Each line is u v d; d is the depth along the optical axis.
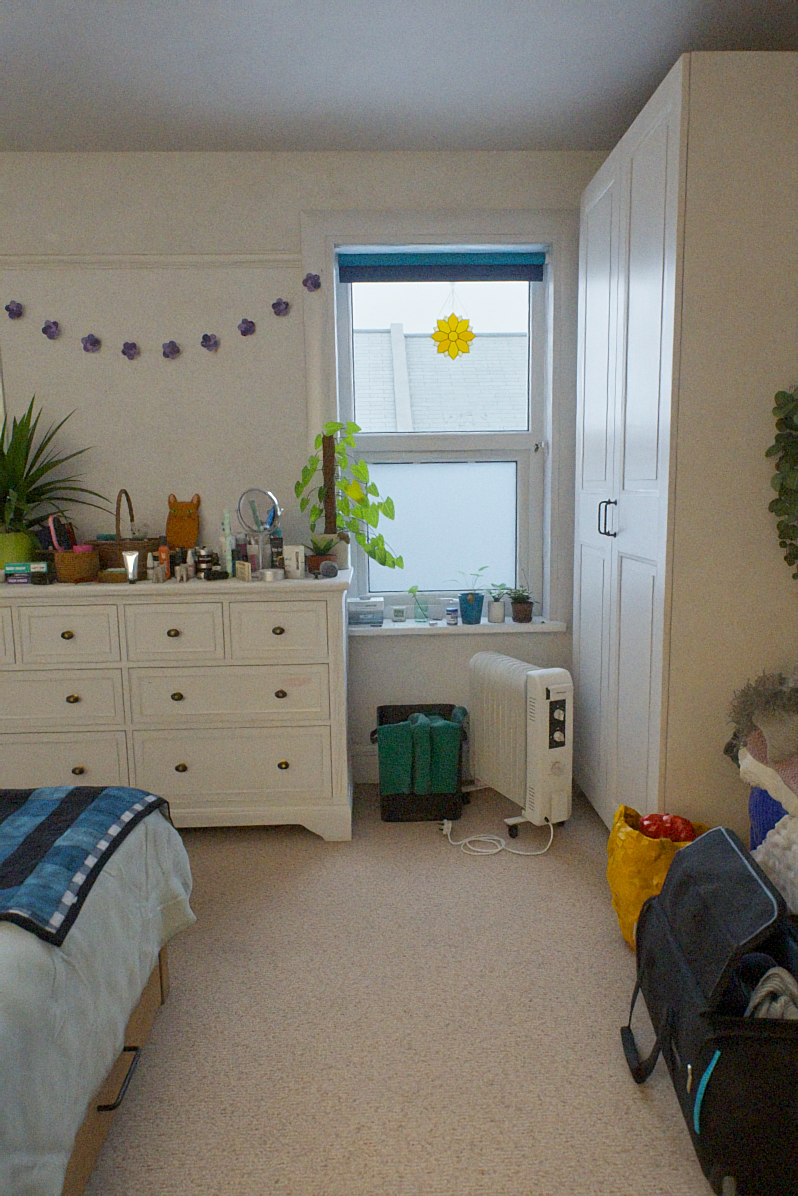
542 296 3.303
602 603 2.825
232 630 2.771
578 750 3.211
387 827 2.993
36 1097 1.168
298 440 3.233
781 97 2.019
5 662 2.760
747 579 2.200
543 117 2.818
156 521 3.261
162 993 1.978
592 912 2.380
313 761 2.851
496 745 3.023
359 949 2.210
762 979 1.541
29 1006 1.197
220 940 2.264
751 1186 1.400
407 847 2.825
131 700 2.793
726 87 2.011
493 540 3.493
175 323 3.149
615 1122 1.600
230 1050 1.822
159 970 1.968
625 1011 1.934
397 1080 1.722
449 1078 1.725
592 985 2.036
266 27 2.238
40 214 3.073
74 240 3.091
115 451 3.214
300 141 2.983
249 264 3.117
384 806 3.026
